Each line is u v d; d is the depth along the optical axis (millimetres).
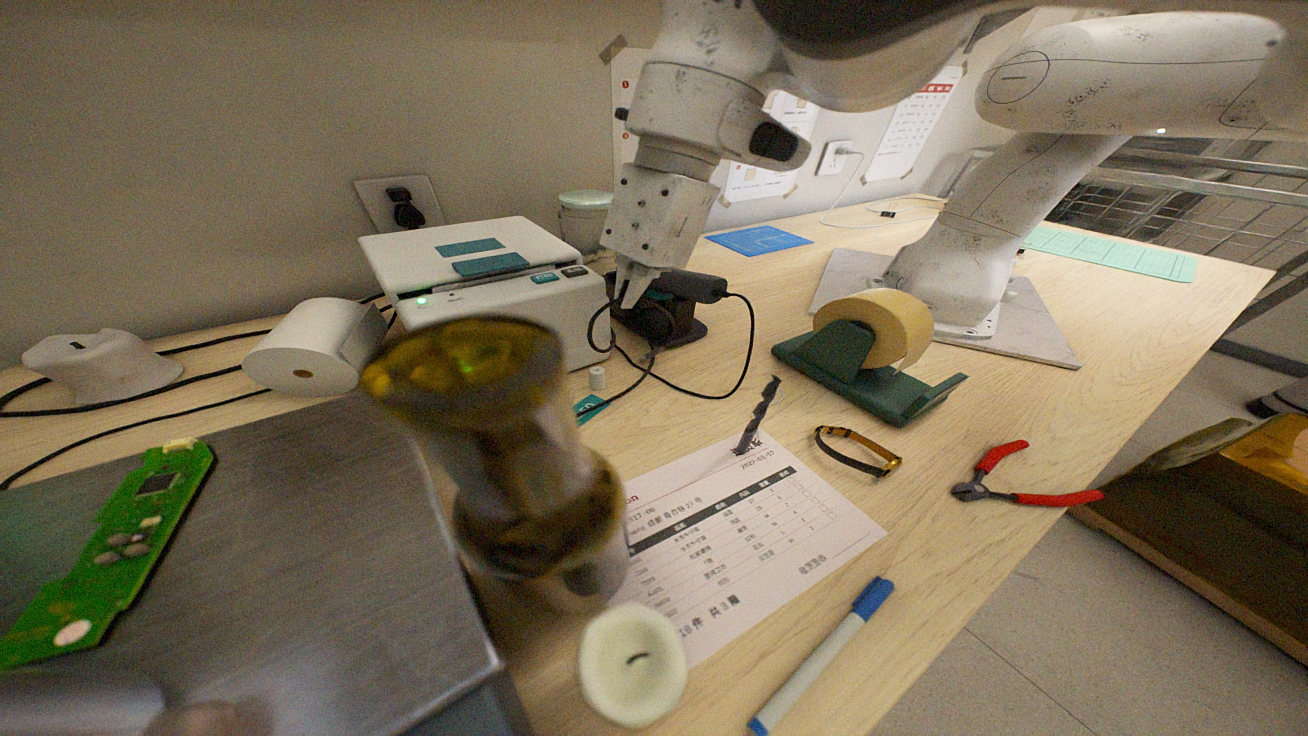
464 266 356
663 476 352
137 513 224
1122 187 1323
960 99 1032
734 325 562
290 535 221
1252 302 1829
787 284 674
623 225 331
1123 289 700
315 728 158
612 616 176
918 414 401
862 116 889
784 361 497
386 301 587
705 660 244
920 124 1018
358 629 186
